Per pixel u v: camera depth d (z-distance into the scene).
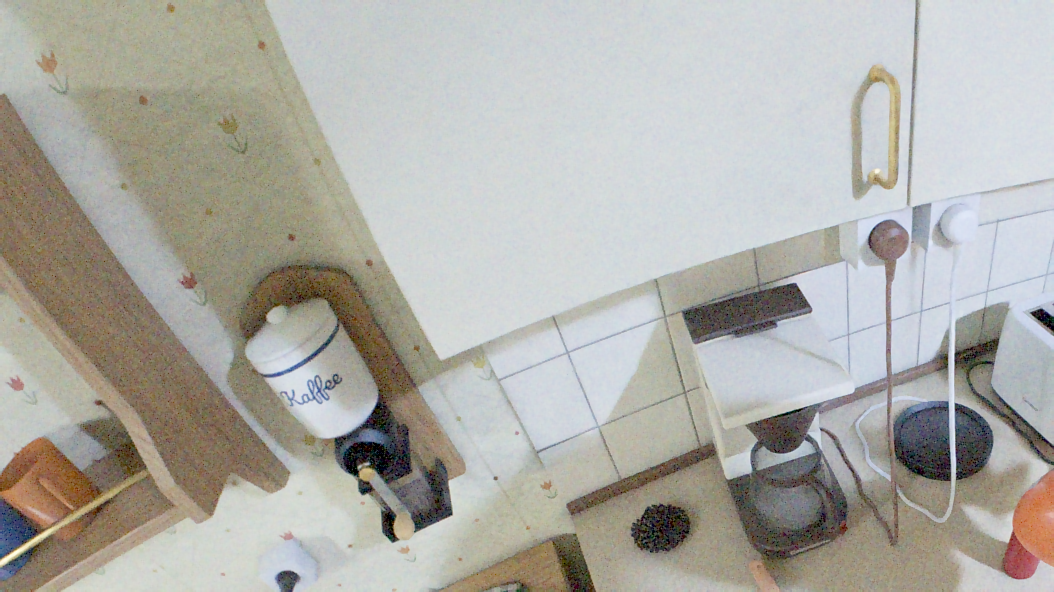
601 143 0.414
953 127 0.551
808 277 0.982
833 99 0.477
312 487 0.767
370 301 0.652
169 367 0.500
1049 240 1.179
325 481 0.774
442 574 1.020
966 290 1.177
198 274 0.502
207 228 0.479
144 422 0.443
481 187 0.389
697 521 1.066
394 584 0.973
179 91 0.378
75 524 0.462
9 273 0.285
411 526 0.734
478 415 0.854
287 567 0.780
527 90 0.358
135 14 0.308
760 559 1.028
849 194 0.557
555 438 0.952
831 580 1.010
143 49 0.332
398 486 0.834
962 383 1.271
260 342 0.528
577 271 0.480
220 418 0.583
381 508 0.788
